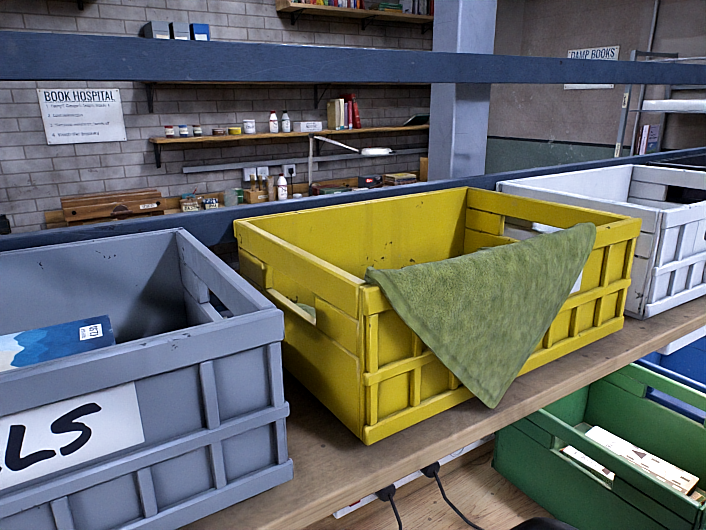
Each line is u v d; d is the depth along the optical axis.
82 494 0.293
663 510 0.698
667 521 0.696
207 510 0.335
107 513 0.305
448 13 0.750
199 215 0.557
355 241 0.662
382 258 0.696
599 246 0.517
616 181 0.956
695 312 0.670
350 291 0.376
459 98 0.776
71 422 0.278
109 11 2.810
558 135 3.543
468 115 0.795
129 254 0.509
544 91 3.573
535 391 0.496
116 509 0.307
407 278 0.372
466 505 0.919
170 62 0.499
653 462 0.916
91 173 2.979
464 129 0.798
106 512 0.304
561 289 0.472
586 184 0.909
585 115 3.345
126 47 0.475
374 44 3.771
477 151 0.827
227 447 0.338
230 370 0.323
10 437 0.263
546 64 0.793
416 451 0.414
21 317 0.473
